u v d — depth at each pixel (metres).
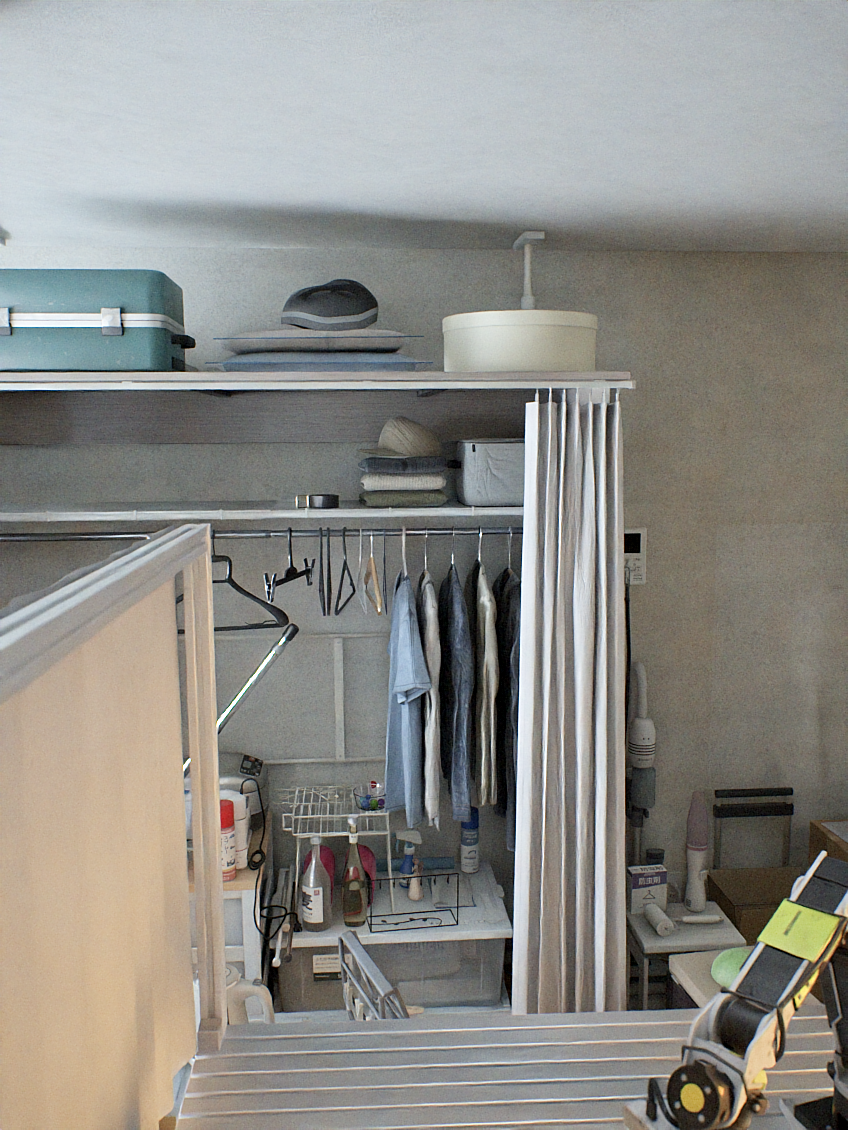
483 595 2.792
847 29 1.415
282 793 3.325
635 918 2.977
